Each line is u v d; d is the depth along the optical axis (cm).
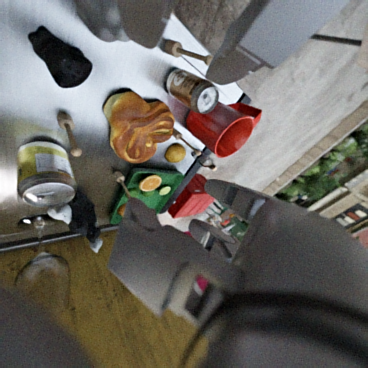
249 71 9.7
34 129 23.7
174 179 54.4
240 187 13.7
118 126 26.6
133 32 8.7
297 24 6.3
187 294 5.7
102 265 54.0
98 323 42.3
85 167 33.2
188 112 36.6
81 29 18.9
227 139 40.2
